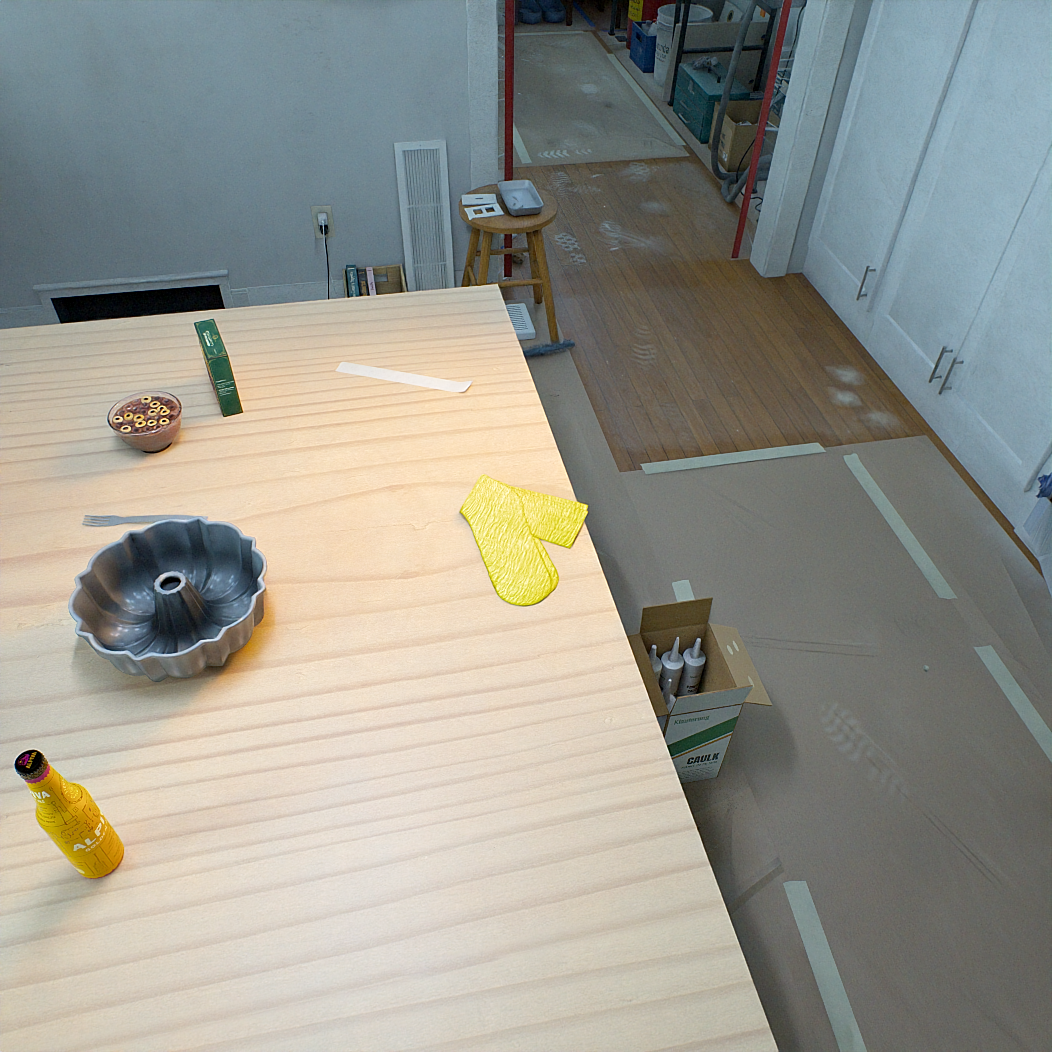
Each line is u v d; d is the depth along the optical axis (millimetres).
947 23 2496
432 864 1037
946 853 1826
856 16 2865
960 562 2413
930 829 1862
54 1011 919
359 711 1184
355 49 2642
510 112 2997
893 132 2797
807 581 2354
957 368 2634
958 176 2526
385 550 1395
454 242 3146
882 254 2935
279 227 2981
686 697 1645
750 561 2402
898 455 2731
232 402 1611
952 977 1654
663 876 1032
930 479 2654
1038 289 2283
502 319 1880
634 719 1183
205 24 2520
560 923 992
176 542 1319
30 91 2551
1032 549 2443
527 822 1077
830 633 2230
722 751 1853
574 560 1387
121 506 1454
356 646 1260
